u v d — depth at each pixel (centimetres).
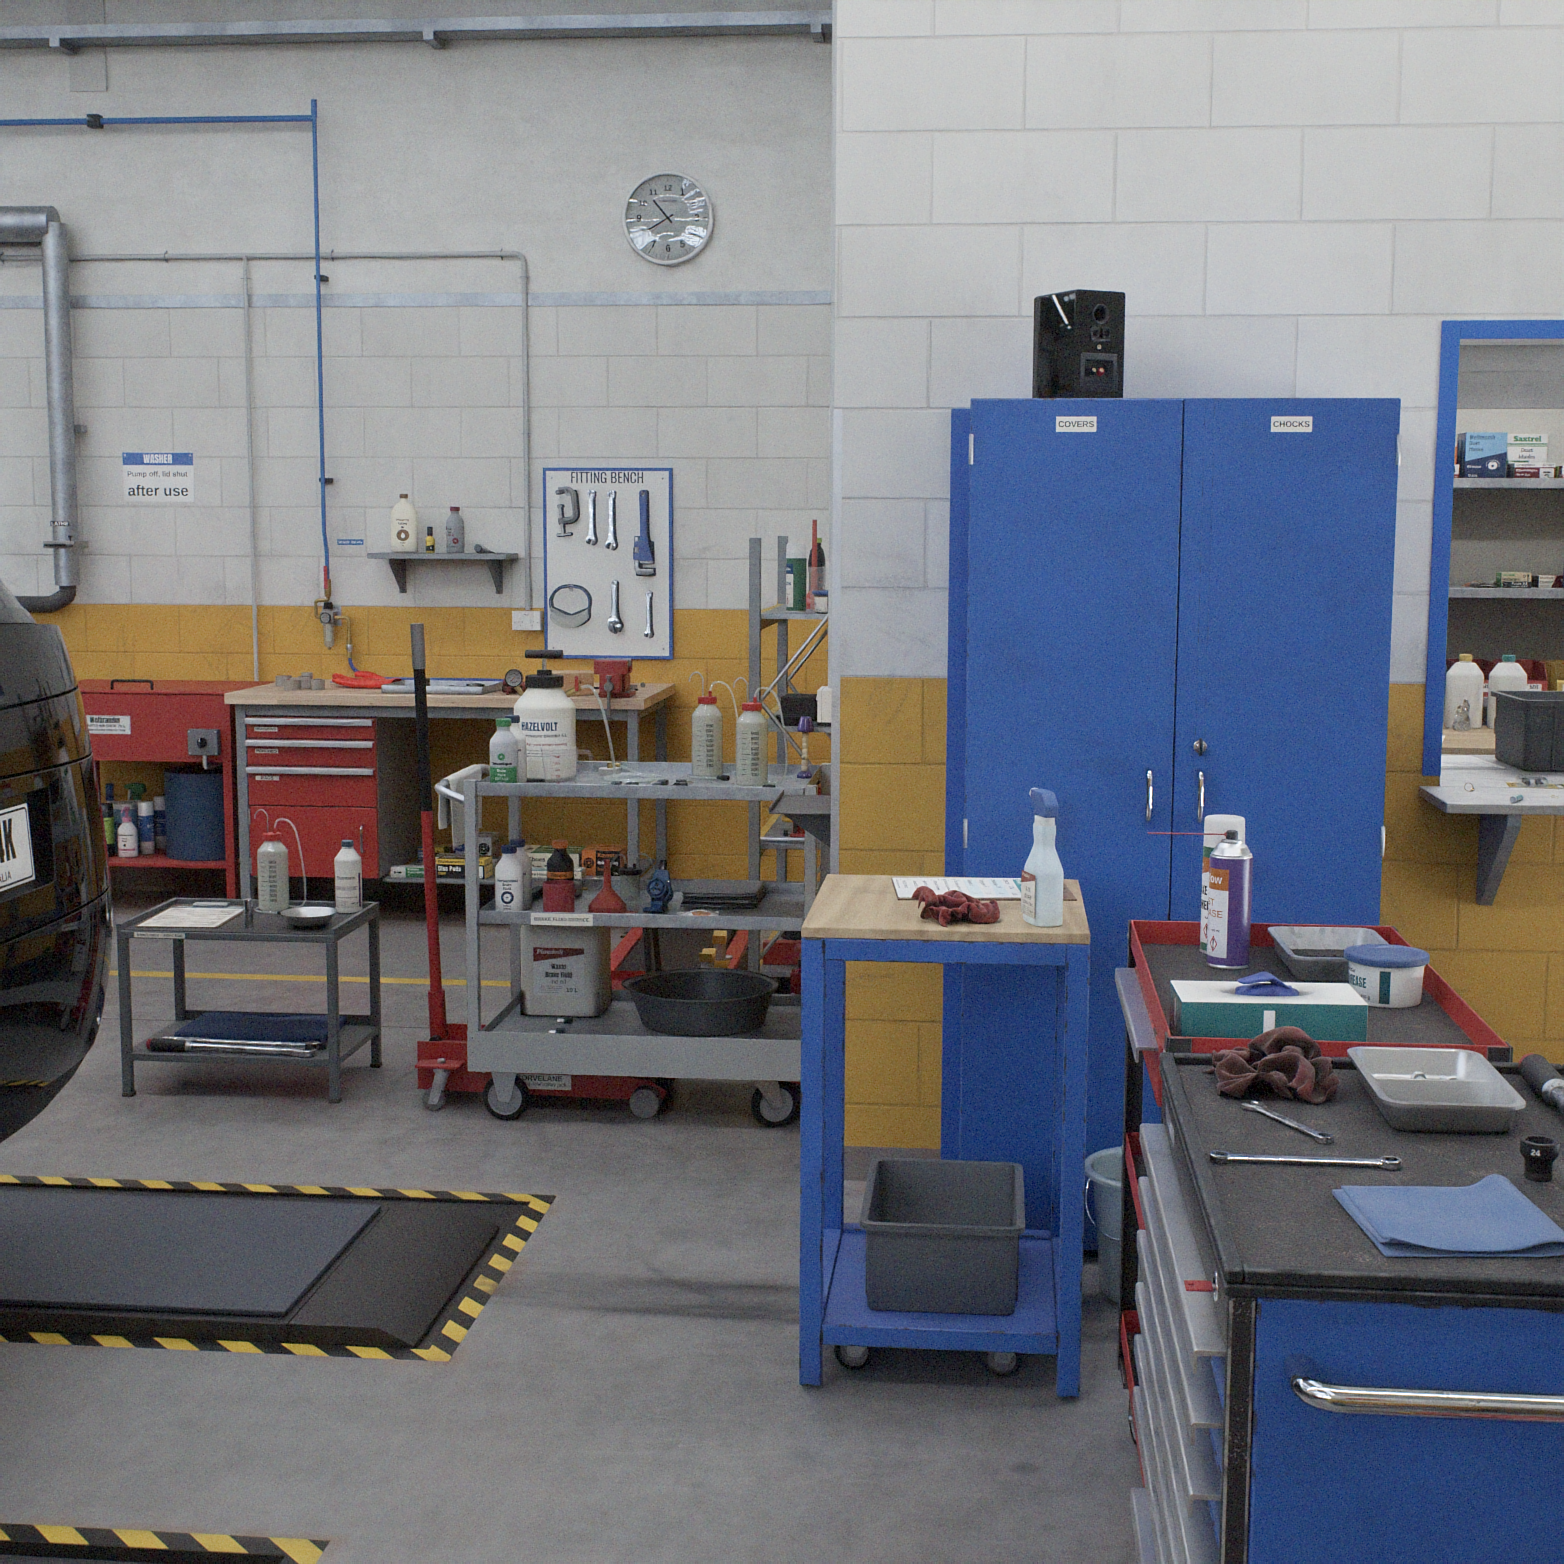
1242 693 422.0
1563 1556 175.9
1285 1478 177.4
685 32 803.4
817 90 808.4
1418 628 460.8
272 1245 434.0
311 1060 557.1
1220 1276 178.5
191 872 873.2
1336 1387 169.3
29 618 386.6
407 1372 382.0
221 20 827.6
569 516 837.0
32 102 839.1
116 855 833.1
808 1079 366.8
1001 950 360.5
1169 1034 267.2
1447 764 506.5
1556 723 490.6
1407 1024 289.1
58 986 369.7
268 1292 407.6
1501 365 470.3
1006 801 429.4
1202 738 423.9
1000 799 429.5
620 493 833.8
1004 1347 369.4
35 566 863.2
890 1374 382.1
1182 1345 196.2
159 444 851.6
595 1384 377.0
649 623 835.4
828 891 398.0
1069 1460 347.4
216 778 817.7
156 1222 447.9
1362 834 423.2
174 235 840.2
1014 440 420.2
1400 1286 174.0
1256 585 419.0
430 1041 554.2
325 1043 573.6
